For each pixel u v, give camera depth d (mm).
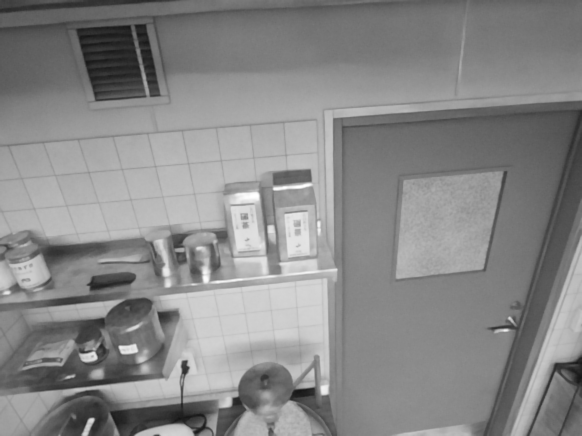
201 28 854
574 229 1226
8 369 1020
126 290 853
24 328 1157
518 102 1008
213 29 858
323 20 873
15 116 897
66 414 1149
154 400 1375
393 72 943
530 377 1564
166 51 868
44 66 855
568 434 1460
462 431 1845
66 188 987
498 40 932
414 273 1371
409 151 1135
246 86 922
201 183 1020
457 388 1684
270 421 917
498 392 1731
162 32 850
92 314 1181
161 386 1359
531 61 965
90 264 985
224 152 987
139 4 802
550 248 1328
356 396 1634
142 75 885
